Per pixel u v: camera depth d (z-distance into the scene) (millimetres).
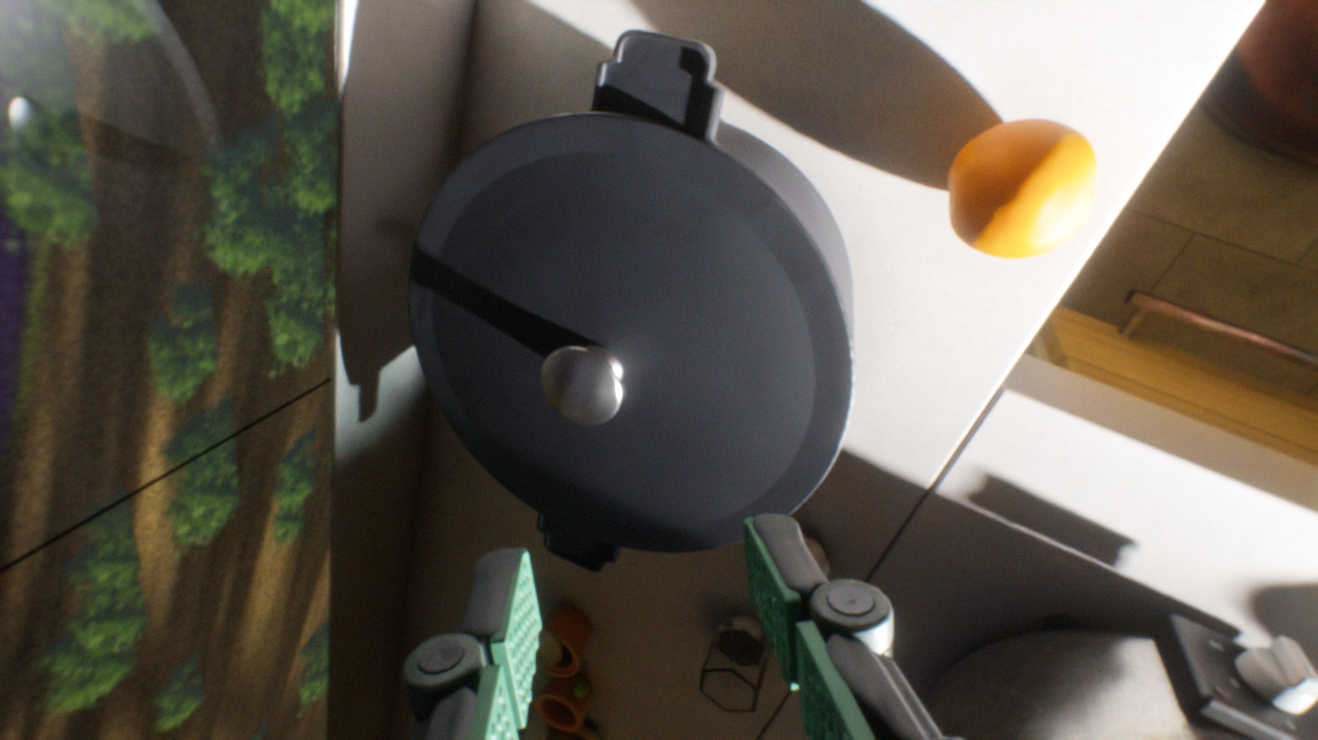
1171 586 430
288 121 351
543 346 368
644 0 405
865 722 107
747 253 305
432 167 478
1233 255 1087
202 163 316
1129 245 1137
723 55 401
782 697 611
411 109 431
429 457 661
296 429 466
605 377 326
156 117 287
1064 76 342
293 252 394
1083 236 368
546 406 386
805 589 138
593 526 420
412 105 430
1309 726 367
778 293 307
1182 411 538
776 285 306
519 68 454
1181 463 398
